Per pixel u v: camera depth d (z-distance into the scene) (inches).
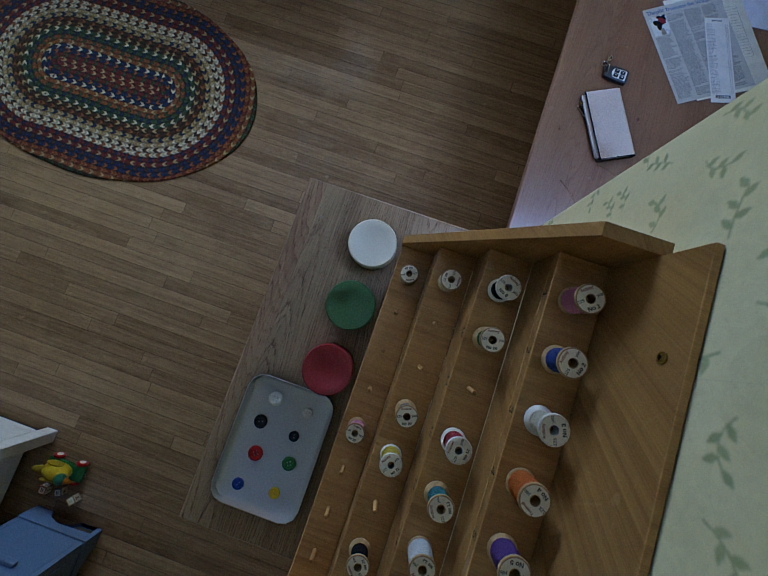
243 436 27.64
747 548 6.27
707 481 7.33
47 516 59.35
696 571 6.96
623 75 37.80
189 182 68.04
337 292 27.22
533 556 11.70
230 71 70.51
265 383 28.13
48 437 60.86
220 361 63.94
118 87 70.08
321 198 30.11
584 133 37.52
